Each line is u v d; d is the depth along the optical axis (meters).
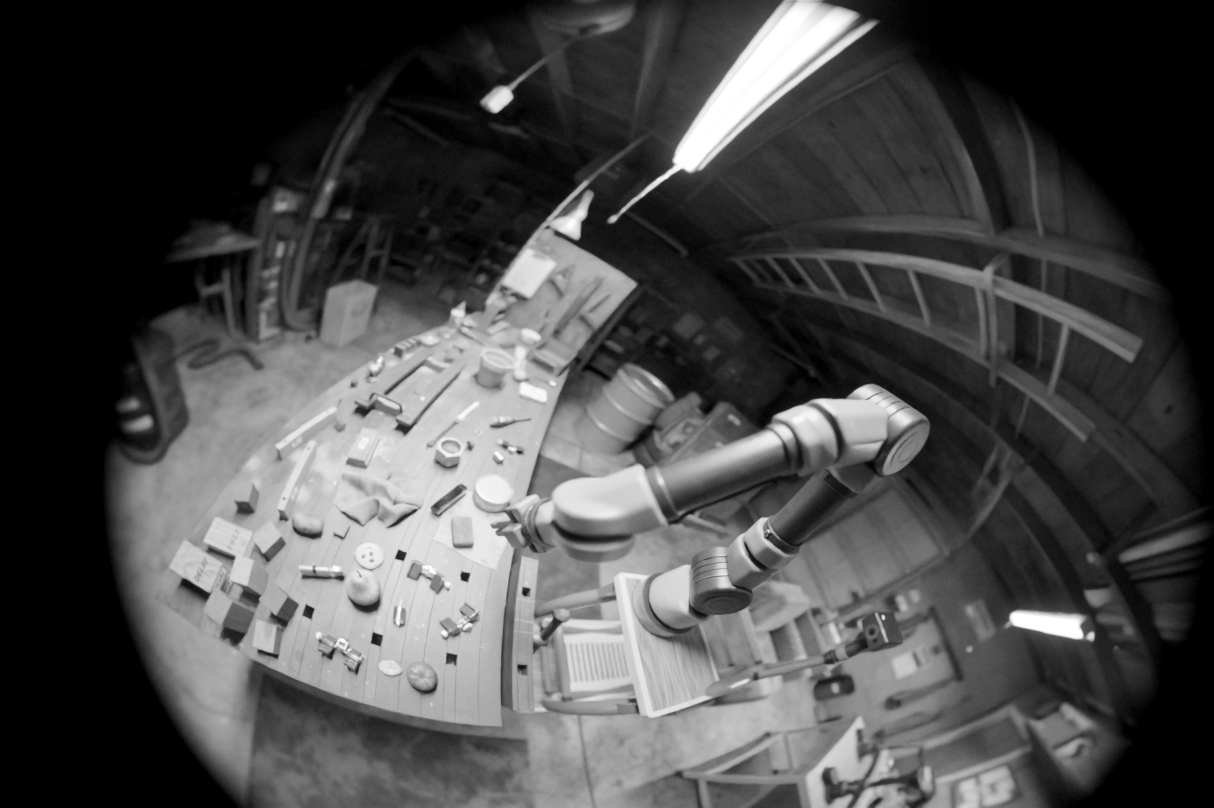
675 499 0.261
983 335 0.413
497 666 0.391
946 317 0.700
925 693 1.314
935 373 1.168
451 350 0.853
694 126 0.286
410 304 1.984
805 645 1.721
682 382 4.744
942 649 1.491
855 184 0.402
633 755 0.916
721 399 5.122
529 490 1.838
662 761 0.950
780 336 4.047
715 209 1.415
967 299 0.494
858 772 0.619
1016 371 0.370
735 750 1.214
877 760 0.743
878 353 1.577
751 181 0.796
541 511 0.296
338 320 0.895
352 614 0.248
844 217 0.658
